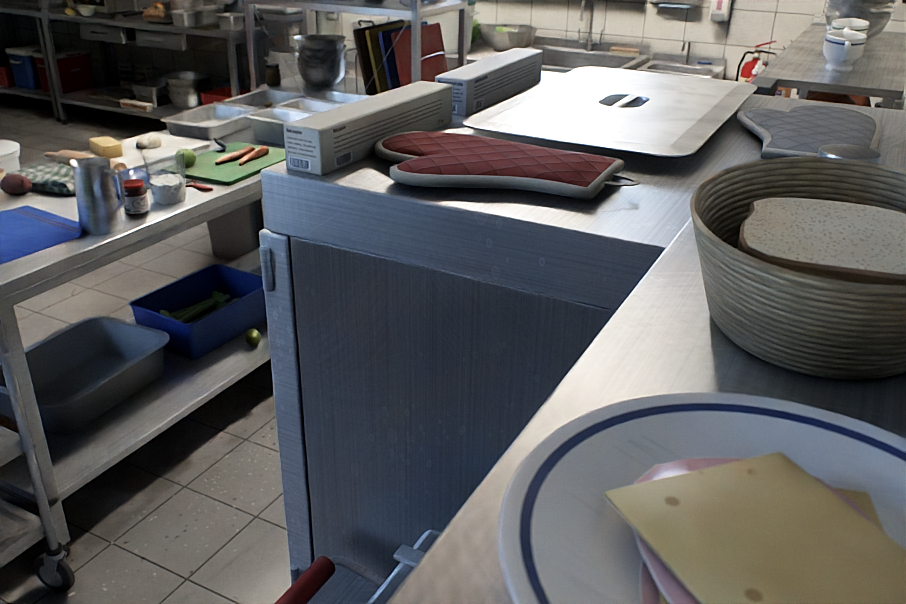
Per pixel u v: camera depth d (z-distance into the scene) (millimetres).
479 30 5138
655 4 4982
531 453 352
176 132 3245
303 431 1168
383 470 1114
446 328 969
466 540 334
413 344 1003
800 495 334
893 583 291
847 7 2373
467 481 1048
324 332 1067
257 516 2601
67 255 2174
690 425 383
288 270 1056
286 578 2364
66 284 4111
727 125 1244
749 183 579
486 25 5275
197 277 3355
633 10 5055
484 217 886
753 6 4733
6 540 2152
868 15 2358
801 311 420
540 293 892
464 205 905
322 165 988
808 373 449
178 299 3290
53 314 3818
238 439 2963
